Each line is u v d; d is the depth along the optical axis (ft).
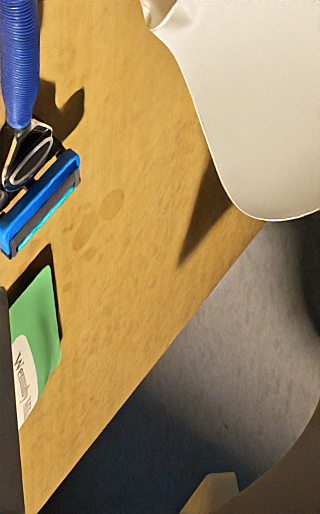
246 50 1.357
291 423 2.973
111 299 1.582
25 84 1.023
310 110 1.391
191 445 3.459
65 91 1.199
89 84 1.243
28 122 1.090
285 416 2.979
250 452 3.204
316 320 2.686
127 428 3.752
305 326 2.731
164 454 3.628
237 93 1.365
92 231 1.421
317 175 1.382
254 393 3.046
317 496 0.260
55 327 1.396
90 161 1.329
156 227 1.625
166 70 1.420
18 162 1.115
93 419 1.728
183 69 1.314
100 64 1.247
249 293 2.849
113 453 3.929
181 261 1.794
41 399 1.502
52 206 1.182
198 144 1.639
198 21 1.284
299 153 1.390
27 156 1.120
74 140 1.268
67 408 1.606
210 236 1.877
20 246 1.152
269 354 2.905
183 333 3.190
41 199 1.154
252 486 0.266
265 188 1.381
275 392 2.964
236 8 1.309
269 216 1.370
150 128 1.452
